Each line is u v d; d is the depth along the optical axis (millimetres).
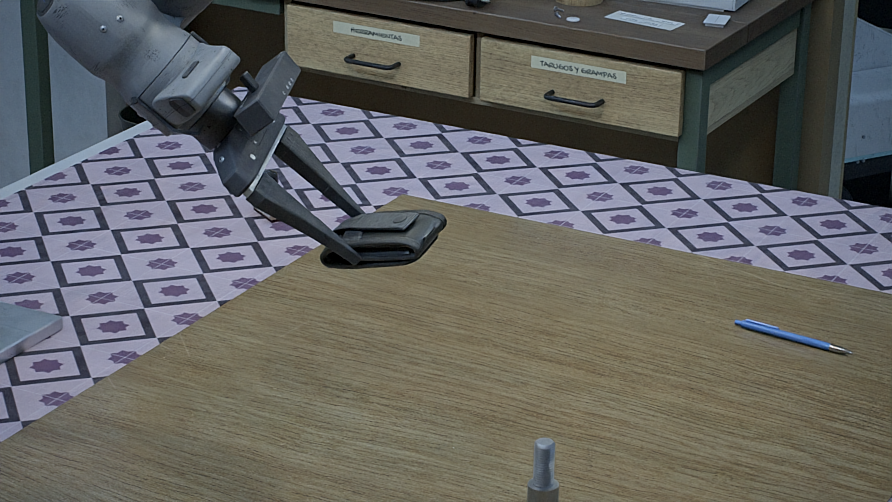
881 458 2197
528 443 2215
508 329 2477
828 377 2373
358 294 2563
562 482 2139
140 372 2356
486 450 2200
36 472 2141
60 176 2926
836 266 2675
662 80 3462
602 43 3489
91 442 2202
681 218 2818
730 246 2730
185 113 2008
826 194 4021
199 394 2308
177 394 2307
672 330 2482
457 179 2940
